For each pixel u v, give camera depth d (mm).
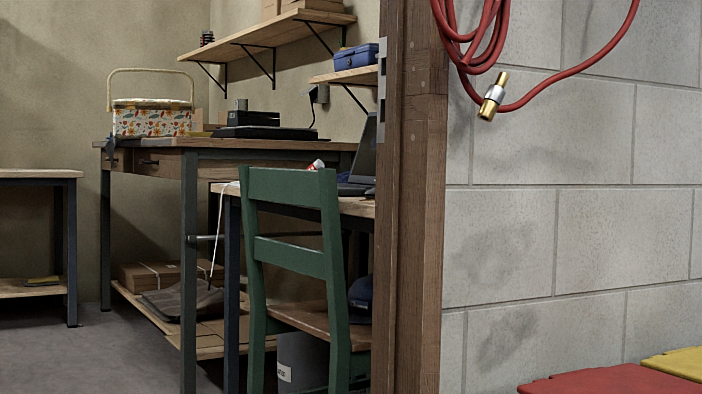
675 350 1294
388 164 1137
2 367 2637
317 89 2773
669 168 1370
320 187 1410
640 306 1351
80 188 3769
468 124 1102
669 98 1357
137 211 3934
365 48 2126
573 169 1230
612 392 1043
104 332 3199
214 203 3881
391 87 1127
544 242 1205
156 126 2654
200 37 3658
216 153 2328
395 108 1119
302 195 1494
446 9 1047
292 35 2913
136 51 3874
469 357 1134
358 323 1615
